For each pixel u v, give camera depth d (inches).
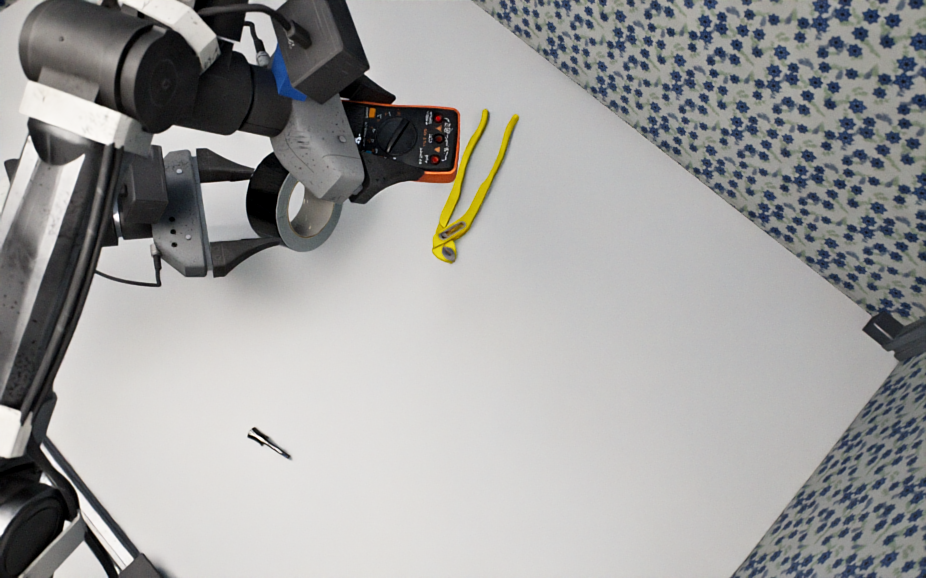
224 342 33.93
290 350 33.86
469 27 40.98
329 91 18.18
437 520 31.27
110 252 35.45
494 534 31.12
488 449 32.42
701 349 34.37
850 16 25.23
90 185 14.39
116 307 34.43
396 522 31.20
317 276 35.25
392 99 23.82
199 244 28.02
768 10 27.51
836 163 30.25
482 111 38.94
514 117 38.32
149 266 35.23
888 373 34.16
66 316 14.10
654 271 35.77
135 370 33.34
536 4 37.60
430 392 33.30
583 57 37.78
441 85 39.49
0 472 15.15
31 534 15.32
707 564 30.89
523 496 31.72
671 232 36.57
